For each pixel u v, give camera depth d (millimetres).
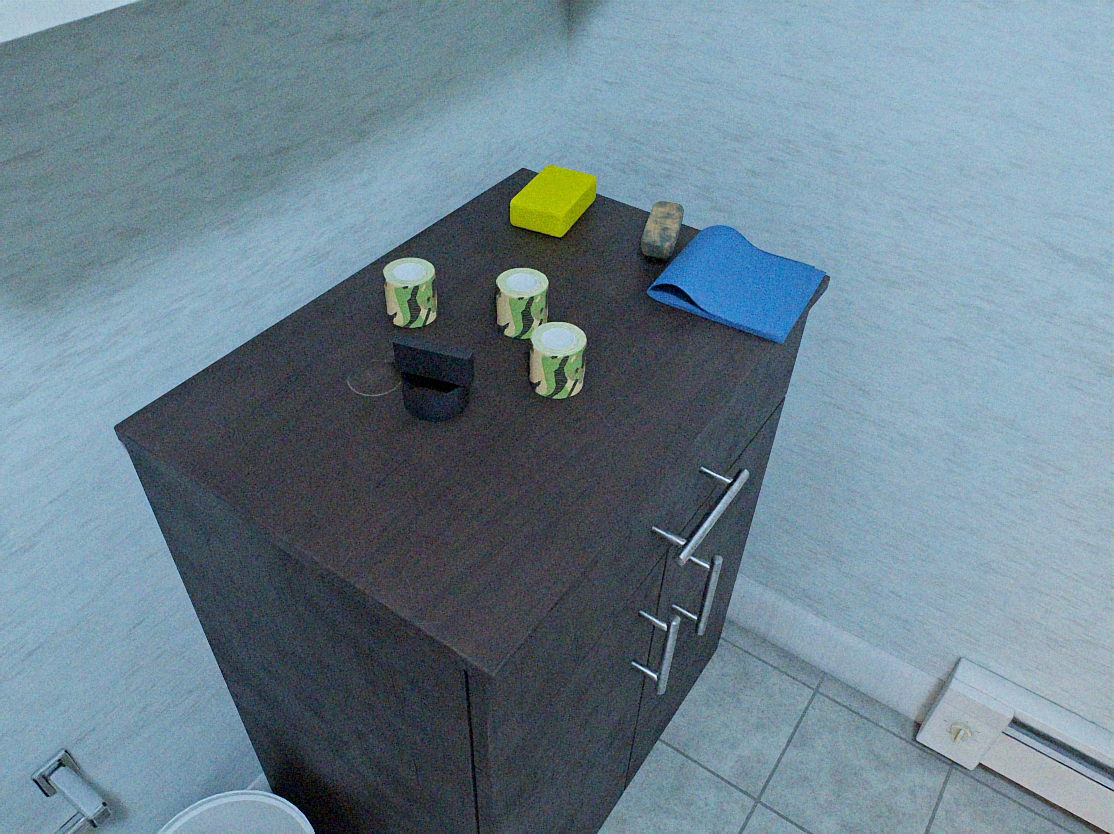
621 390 820
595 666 858
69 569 812
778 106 1019
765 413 1031
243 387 810
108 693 921
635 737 1185
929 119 931
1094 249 907
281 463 740
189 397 798
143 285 754
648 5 1043
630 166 1185
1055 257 934
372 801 972
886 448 1198
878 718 1454
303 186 860
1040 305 971
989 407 1076
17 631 791
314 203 882
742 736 1425
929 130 937
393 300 864
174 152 727
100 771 960
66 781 877
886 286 1066
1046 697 1277
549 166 1069
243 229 820
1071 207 898
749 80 1022
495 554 675
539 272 870
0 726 819
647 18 1053
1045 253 938
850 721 1449
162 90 695
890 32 906
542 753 827
